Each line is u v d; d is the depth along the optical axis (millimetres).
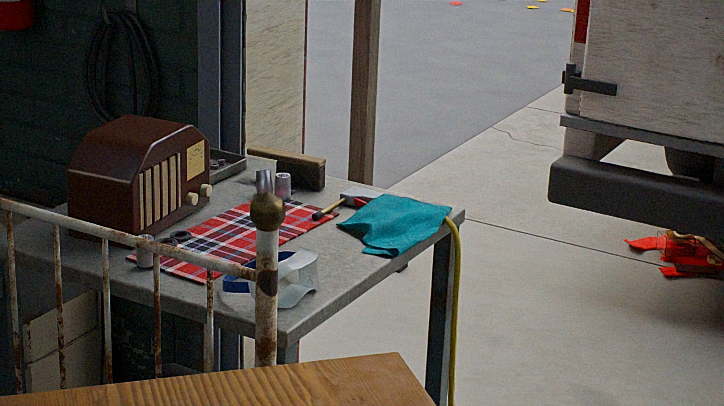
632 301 3981
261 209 1820
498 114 5741
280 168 2522
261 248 1850
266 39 2876
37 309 2350
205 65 2755
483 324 3795
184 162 2311
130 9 2920
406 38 6956
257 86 2885
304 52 3029
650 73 3616
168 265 2145
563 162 3847
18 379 2218
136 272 2125
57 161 3187
